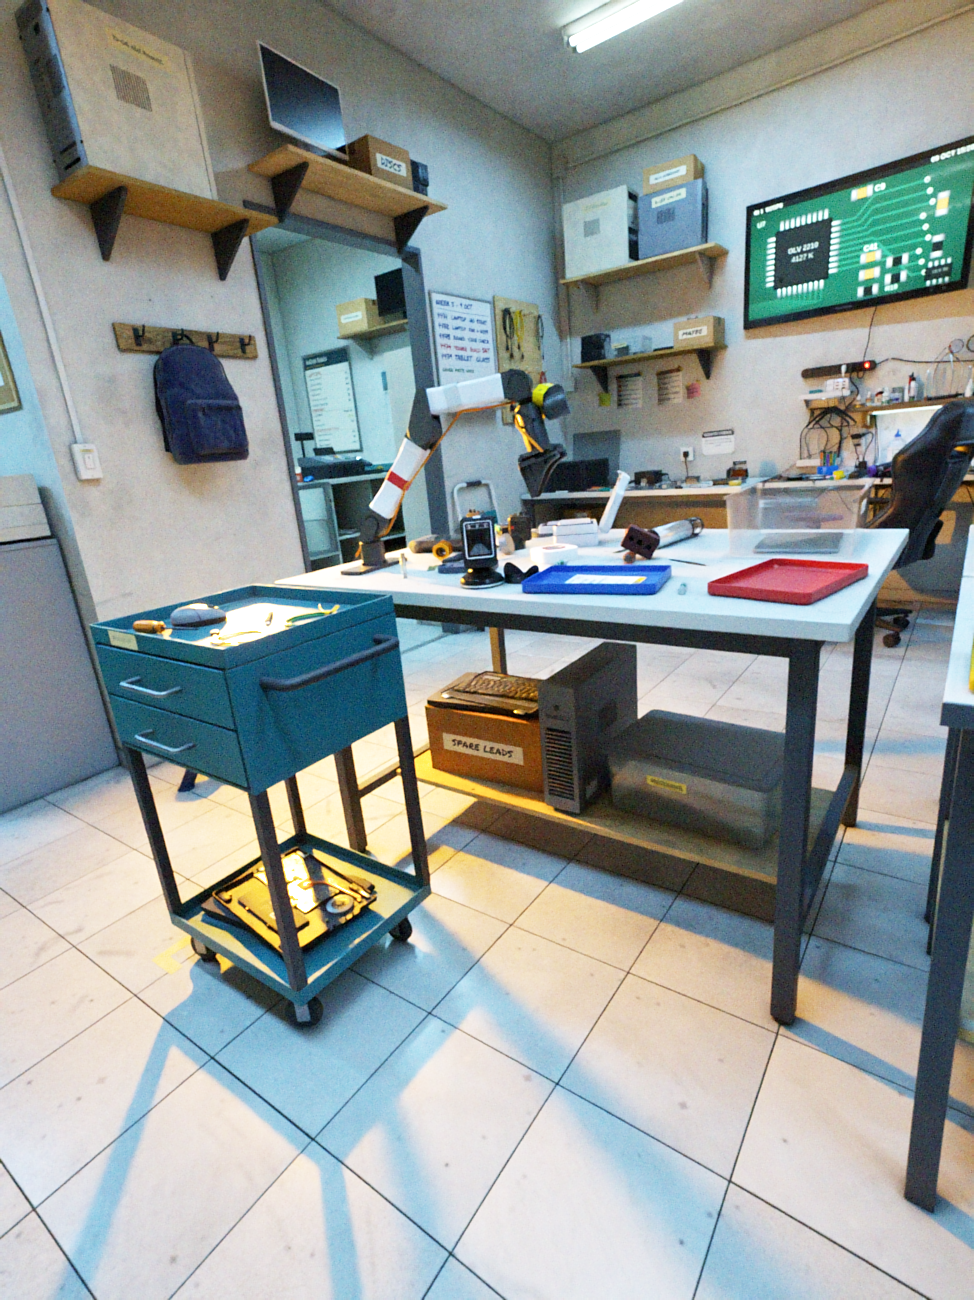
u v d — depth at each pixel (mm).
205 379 2486
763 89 3631
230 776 1121
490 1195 998
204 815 2190
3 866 1997
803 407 3960
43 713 2398
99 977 1512
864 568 1154
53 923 1714
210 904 1506
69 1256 981
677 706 2722
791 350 3915
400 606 1507
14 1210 1050
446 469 3869
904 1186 960
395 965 1468
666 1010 1289
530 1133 1082
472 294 3893
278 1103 1173
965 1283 863
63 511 2309
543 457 1525
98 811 2279
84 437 2297
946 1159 998
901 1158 1003
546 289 4516
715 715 2603
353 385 5973
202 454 2467
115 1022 1382
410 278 3552
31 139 2104
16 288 2103
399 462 1620
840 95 3472
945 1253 892
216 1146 1109
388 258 5375
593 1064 1191
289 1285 917
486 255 3960
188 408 2390
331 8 2933
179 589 2632
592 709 1643
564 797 1660
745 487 3731
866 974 1330
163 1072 1256
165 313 2477
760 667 3072
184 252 2512
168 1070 1259
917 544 3098
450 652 3734
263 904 1474
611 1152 1042
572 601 1186
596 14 3095
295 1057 1260
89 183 2087
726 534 1774
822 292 3697
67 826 2196
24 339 2131
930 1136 902
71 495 2283
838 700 2635
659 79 3731
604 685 1688
